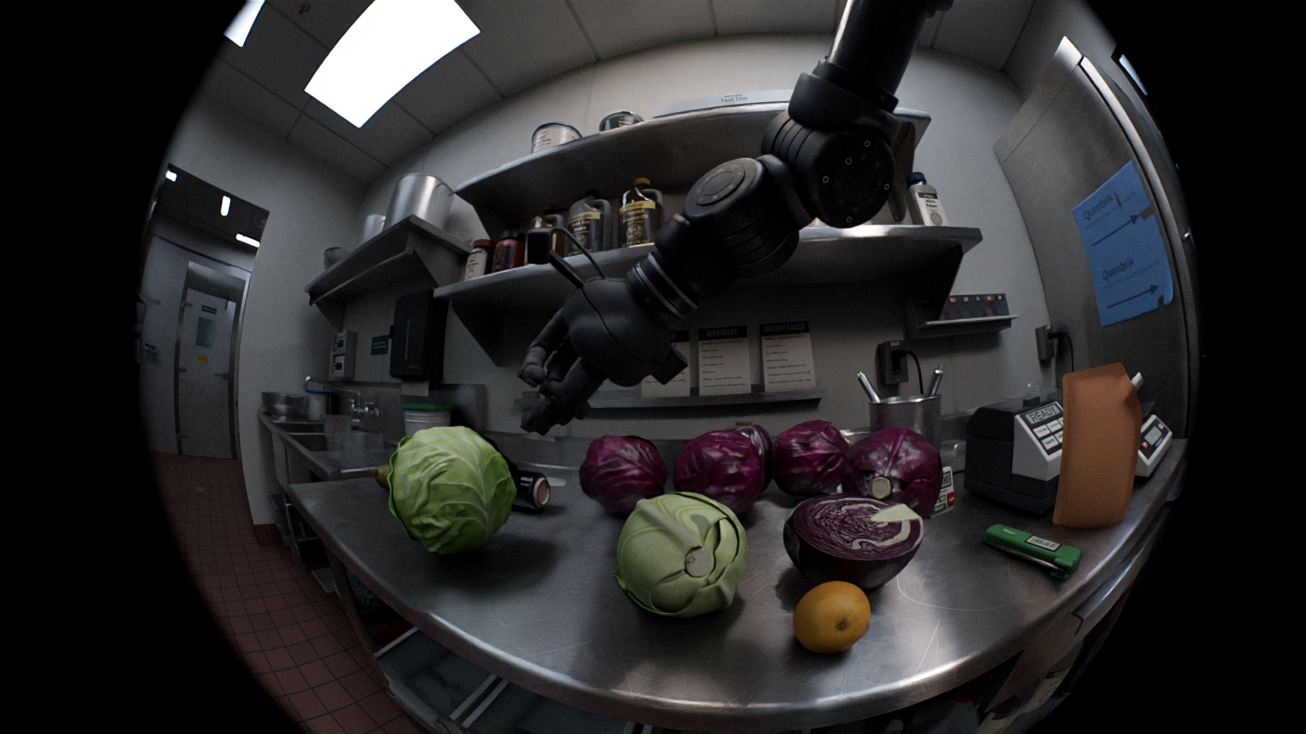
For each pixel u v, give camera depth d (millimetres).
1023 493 238
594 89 1238
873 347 824
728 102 787
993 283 734
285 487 681
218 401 1101
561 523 502
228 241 1214
